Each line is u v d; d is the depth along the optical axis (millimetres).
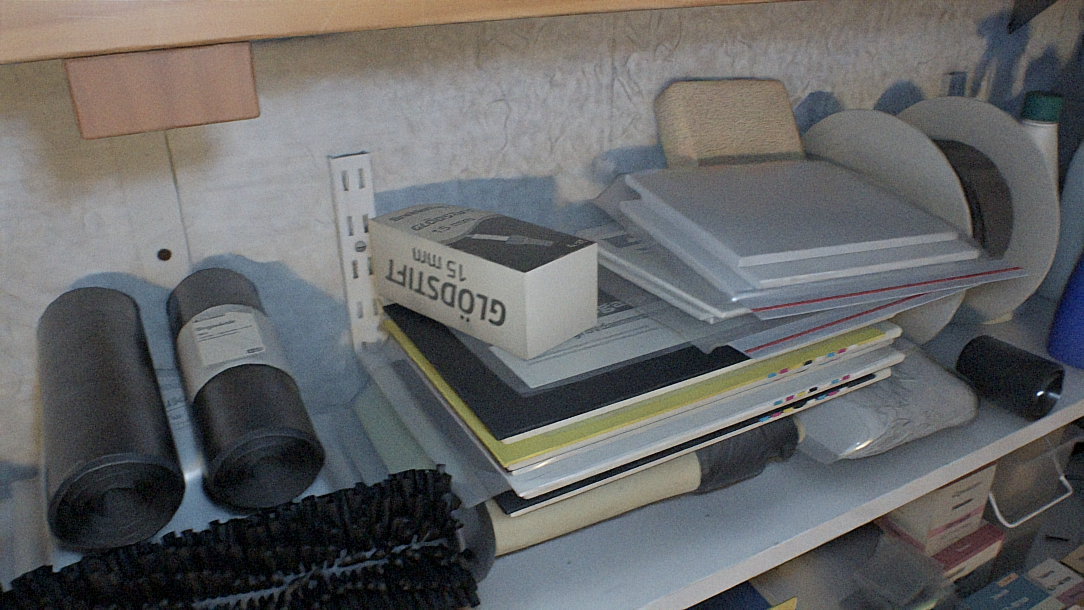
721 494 517
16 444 518
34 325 497
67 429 367
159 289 522
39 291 491
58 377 404
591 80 623
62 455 354
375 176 569
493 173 613
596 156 651
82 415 371
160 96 219
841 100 760
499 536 422
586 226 673
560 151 633
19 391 507
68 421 371
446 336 480
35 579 348
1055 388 584
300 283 572
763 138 658
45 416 390
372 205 563
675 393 434
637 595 441
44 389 408
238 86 227
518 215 637
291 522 382
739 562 463
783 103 675
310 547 374
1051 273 762
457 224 485
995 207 635
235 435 375
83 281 501
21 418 514
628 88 641
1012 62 864
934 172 585
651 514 501
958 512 834
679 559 466
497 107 593
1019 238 651
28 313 492
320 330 593
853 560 998
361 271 578
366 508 393
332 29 230
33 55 197
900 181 613
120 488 375
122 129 217
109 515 361
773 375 452
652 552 471
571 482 414
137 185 492
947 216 584
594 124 639
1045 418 590
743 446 475
